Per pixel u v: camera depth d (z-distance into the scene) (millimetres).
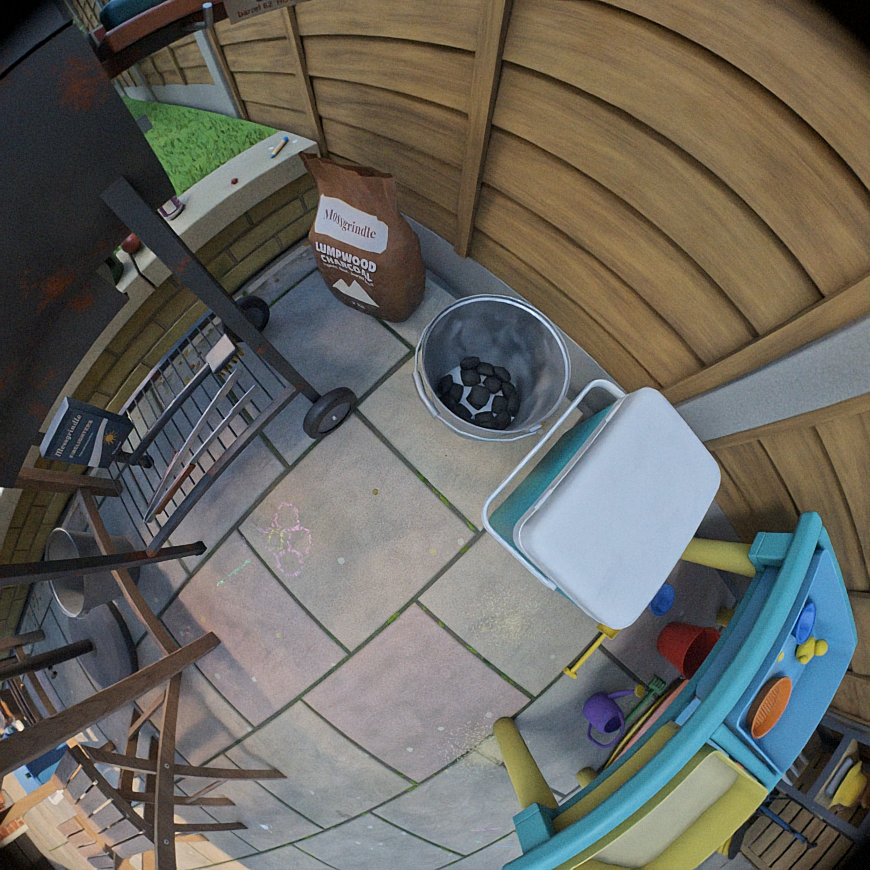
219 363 527
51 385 221
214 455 759
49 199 71
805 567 270
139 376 750
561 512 416
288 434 775
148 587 678
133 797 291
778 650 240
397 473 762
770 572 357
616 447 435
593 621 696
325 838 514
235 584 698
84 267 154
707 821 209
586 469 431
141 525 714
